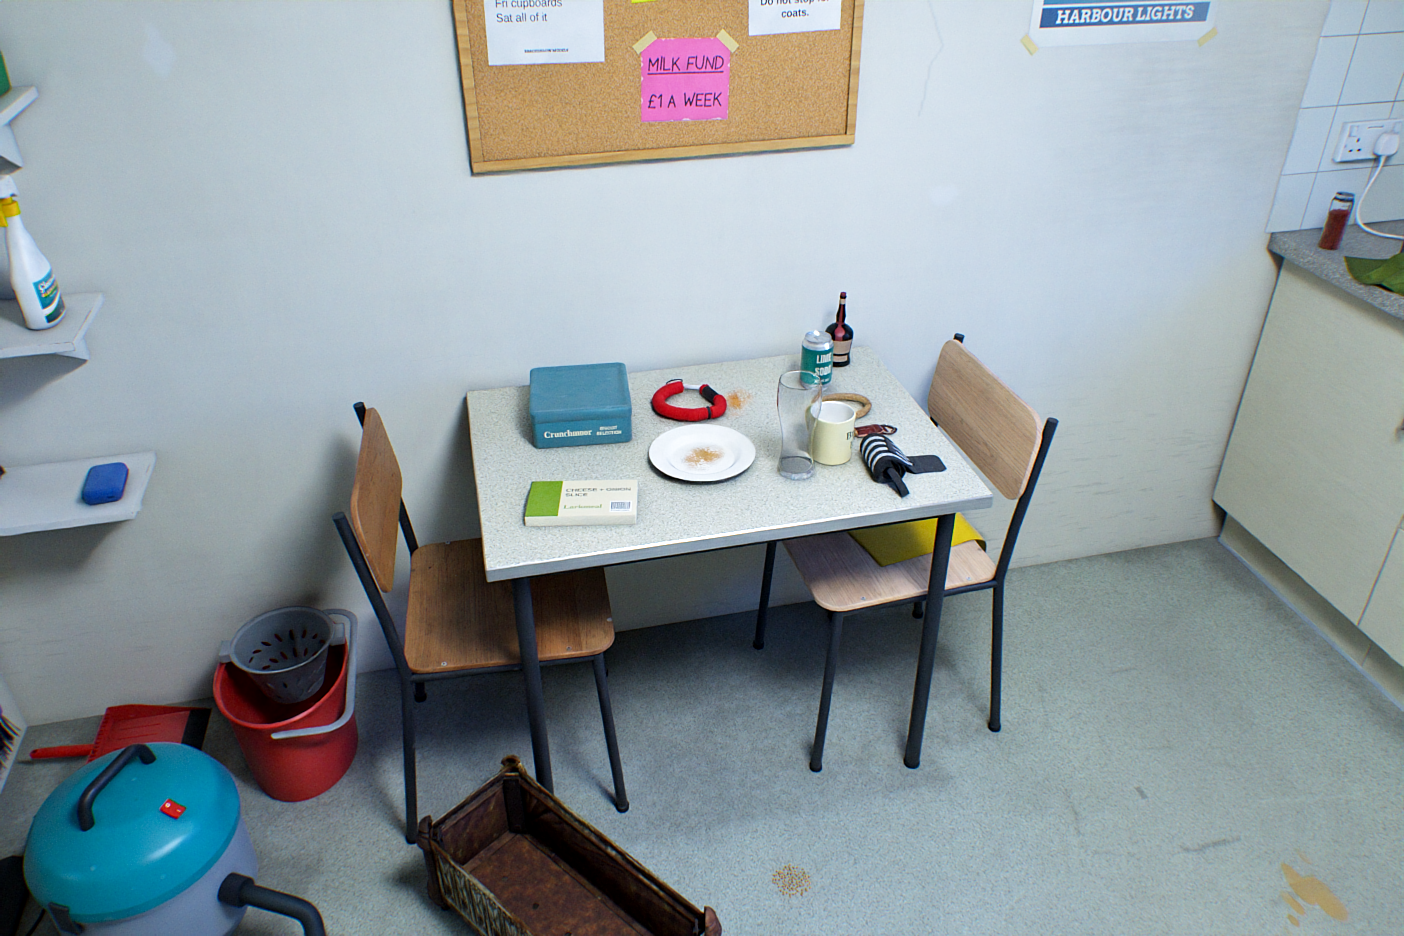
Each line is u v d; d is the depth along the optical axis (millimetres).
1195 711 2469
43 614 2318
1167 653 2634
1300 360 2549
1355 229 2545
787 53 2044
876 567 2211
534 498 1876
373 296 2120
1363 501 2419
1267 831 2186
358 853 2159
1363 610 2463
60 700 2442
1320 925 2007
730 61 2028
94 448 2151
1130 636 2687
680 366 2361
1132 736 2406
